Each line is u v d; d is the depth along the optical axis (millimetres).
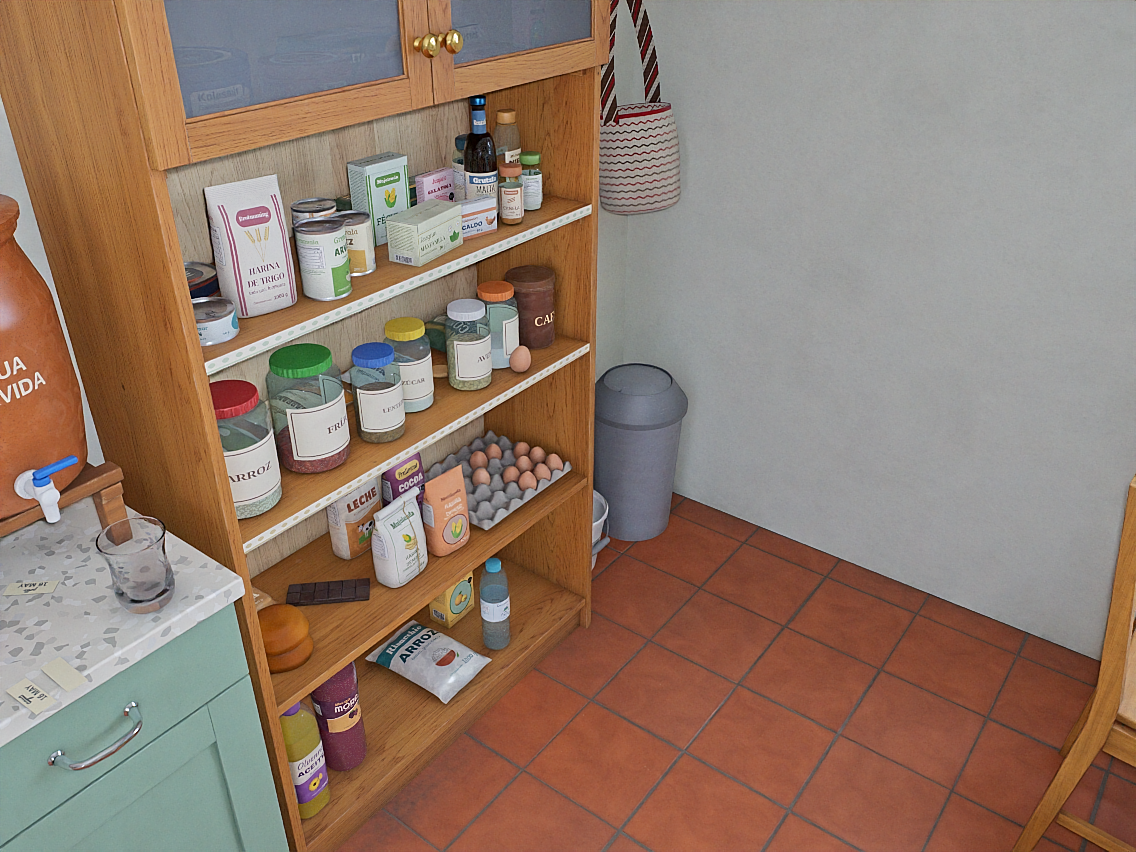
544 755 2072
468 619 2302
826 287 2364
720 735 2120
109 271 1277
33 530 1342
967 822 1926
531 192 1805
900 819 1932
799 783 2008
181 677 1242
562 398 2136
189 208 1524
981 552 2397
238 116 1167
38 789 1118
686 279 2608
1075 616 2313
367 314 1910
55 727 1111
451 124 1937
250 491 1443
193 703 1272
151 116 1079
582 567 2329
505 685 2211
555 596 2375
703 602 2507
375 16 1297
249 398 1406
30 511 1180
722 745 2096
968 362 2221
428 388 1750
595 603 2503
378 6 1296
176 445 1366
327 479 1564
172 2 1067
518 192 1725
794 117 2239
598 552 2692
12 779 1086
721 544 2724
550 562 2397
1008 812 1946
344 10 1253
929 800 1972
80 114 1159
